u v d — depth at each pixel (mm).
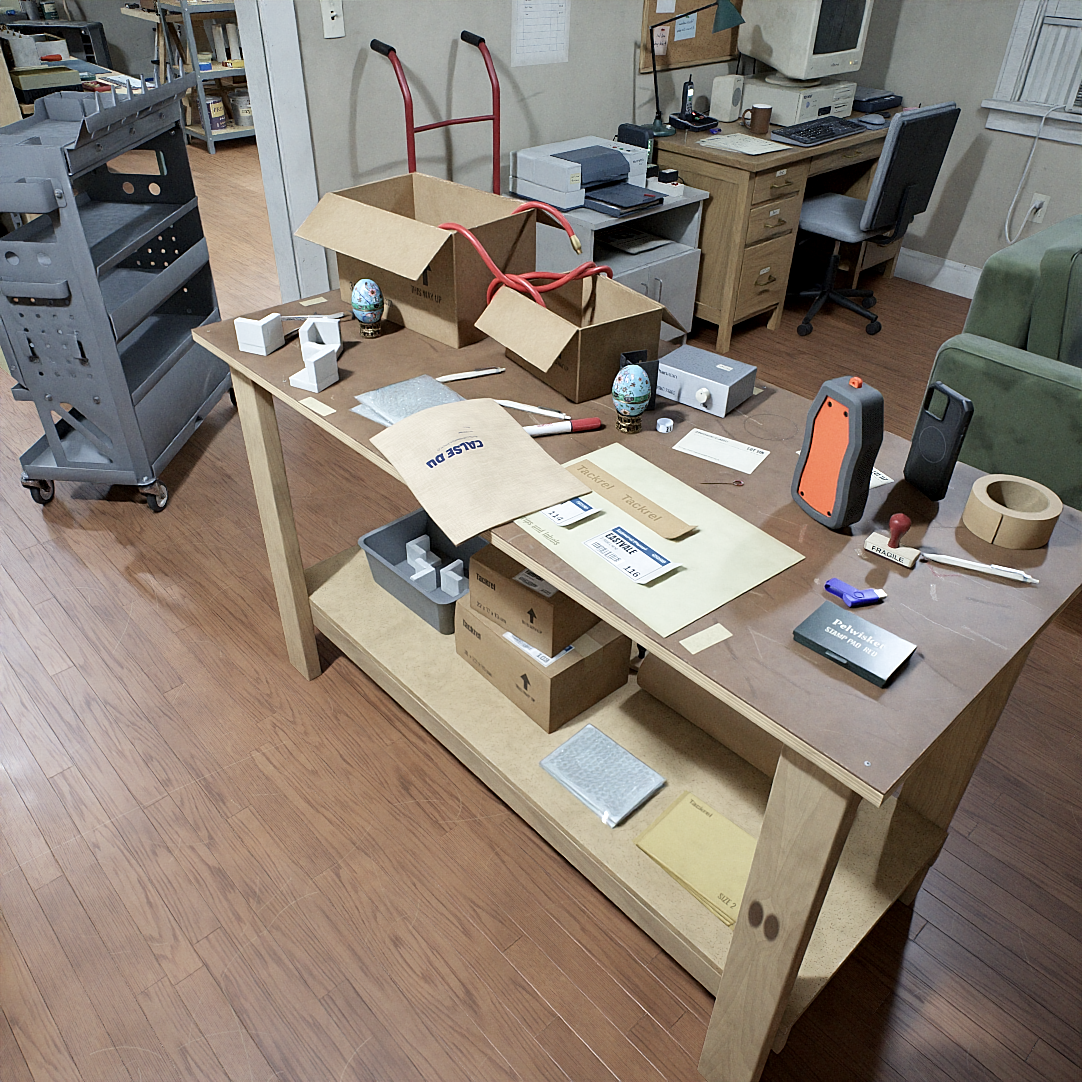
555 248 3221
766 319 3988
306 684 2134
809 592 1088
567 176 3057
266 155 2762
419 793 1886
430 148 3067
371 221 1595
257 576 2459
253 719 2042
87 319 2335
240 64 6068
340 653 2221
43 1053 1457
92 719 2033
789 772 996
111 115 2148
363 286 1606
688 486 1271
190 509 2711
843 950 1373
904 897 1691
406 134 2766
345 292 1787
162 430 2654
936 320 4016
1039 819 1863
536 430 1369
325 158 2820
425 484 1248
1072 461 2232
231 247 4622
